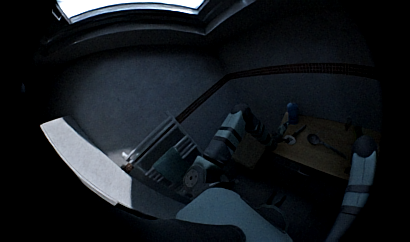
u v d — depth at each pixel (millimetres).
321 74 356
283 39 431
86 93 470
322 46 258
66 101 369
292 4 201
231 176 1389
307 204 565
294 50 424
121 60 573
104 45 425
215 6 420
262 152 973
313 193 454
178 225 59
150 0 307
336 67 243
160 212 608
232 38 700
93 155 458
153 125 783
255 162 937
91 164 392
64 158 210
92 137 531
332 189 258
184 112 891
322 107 455
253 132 440
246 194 1154
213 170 307
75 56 328
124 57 580
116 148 646
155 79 735
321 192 363
